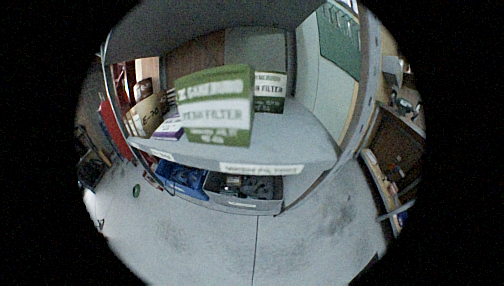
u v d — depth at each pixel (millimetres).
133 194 253
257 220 448
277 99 213
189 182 503
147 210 258
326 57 244
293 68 350
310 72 352
